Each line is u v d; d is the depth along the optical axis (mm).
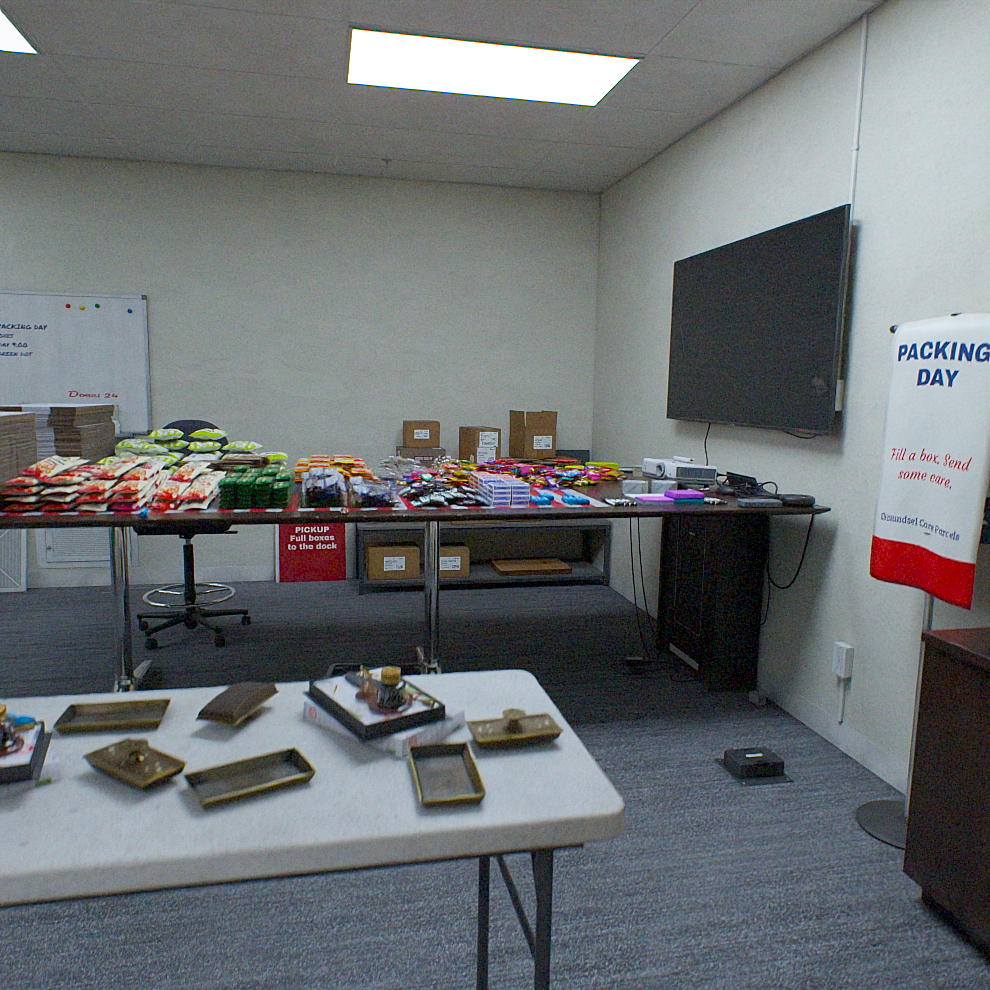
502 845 1146
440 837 1124
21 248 4902
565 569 5418
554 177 5194
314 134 4379
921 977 1869
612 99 3767
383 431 5514
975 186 2405
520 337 5616
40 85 3714
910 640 2695
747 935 2003
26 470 2686
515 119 4074
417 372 5504
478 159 4809
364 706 1416
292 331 5297
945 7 2511
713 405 3863
